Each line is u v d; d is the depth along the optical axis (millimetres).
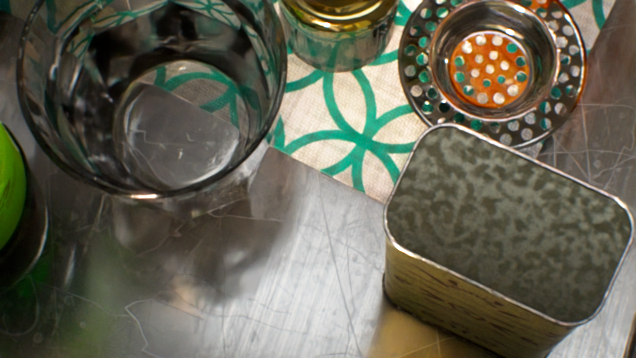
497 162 431
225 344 554
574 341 552
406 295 518
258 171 570
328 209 566
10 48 584
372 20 529
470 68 577
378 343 553
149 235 564
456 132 433
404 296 522
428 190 430
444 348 552
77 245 564
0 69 582
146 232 565
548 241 426
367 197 567
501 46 579
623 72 579
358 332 554
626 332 553
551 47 567
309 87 576
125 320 556
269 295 558
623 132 573
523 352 515
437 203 429
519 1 571
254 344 554
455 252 426
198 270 561
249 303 557
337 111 574
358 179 567
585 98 576
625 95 576
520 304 422
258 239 564
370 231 564
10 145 482
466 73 576
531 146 569
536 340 475
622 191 567
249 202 567
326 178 569
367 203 567
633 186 567
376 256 561
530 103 562
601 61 580
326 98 575
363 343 553
